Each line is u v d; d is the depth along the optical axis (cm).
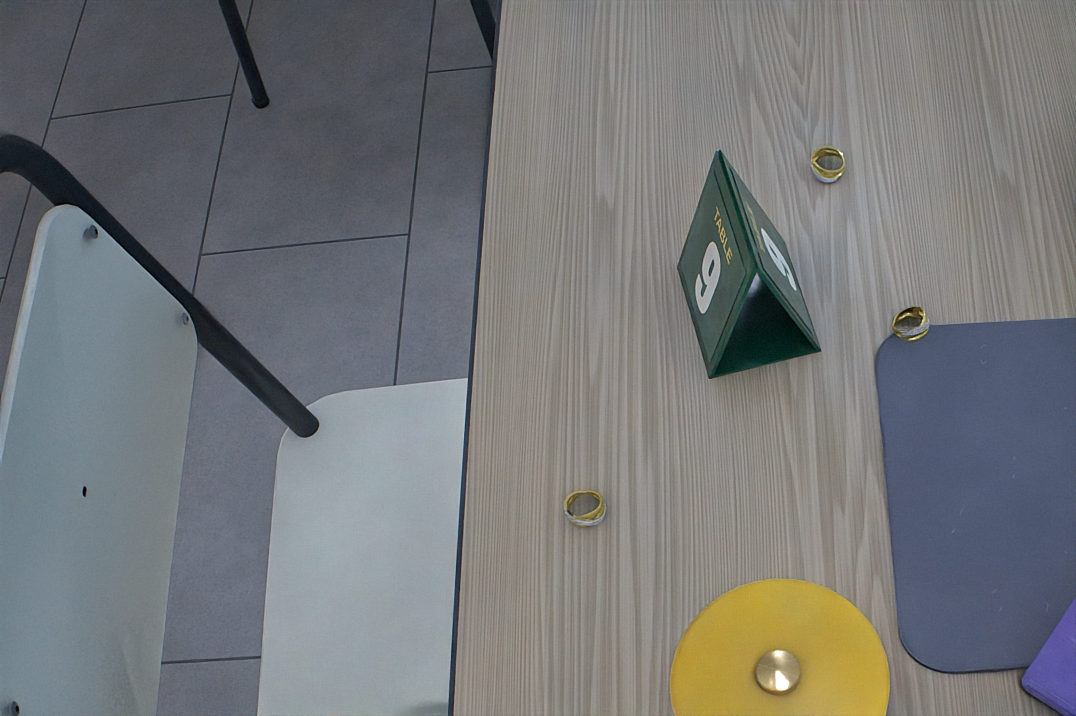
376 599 97.8
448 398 104.1
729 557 65.7
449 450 102.5
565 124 77.7
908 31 79.6
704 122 77.3
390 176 173.1
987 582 64.2
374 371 160.5
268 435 157.5
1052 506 65.7
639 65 79.4
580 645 64.2
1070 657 62.1
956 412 68.1
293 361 161.7
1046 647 62.3
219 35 186.4
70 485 73.6
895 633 63.7
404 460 102.3
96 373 77.1
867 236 73.3
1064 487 66.1
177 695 144.3
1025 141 75.7
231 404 159.6
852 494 66.8
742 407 69.2
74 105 182.5
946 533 65.4
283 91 180.8
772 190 74.9
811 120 77.0
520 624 64.7
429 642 96.4
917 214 73.8
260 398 97.5
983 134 76.0
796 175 75.3
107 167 177.0
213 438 157.7
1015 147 75.5
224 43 185.6
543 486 67.8
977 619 63.5
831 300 71.7
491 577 65.8
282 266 167.9
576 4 81.9
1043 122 76.2
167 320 84.4
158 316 83.4
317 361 161.5
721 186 65.0
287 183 173.7
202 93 181.7
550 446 68.7
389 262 167.2
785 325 71.0
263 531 152.2
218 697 144.0
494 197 75.7
